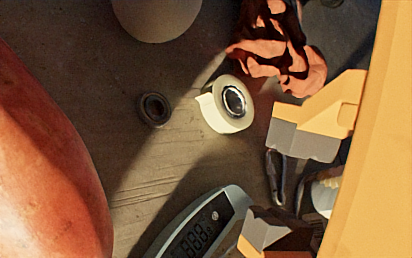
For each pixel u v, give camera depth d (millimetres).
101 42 284
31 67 239
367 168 61
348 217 63
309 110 93
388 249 53
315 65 403
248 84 394
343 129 97
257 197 354
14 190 134
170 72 324
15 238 138
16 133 136
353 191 63
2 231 136
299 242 107
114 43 292
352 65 2597
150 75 308
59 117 158
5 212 134
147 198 273
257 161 368
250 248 109
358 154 64
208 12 385
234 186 309
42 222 140
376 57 63
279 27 400
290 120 102
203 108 334
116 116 275
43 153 141
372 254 56
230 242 315
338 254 63
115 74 285
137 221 262
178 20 268
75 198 152
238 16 421
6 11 236
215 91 327
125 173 267
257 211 113
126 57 297
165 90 314
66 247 147
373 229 57
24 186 135
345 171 67
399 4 58
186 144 313
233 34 396
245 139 365
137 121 287
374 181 59
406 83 55
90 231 158
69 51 263
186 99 328
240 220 330
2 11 234
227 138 349
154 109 301
